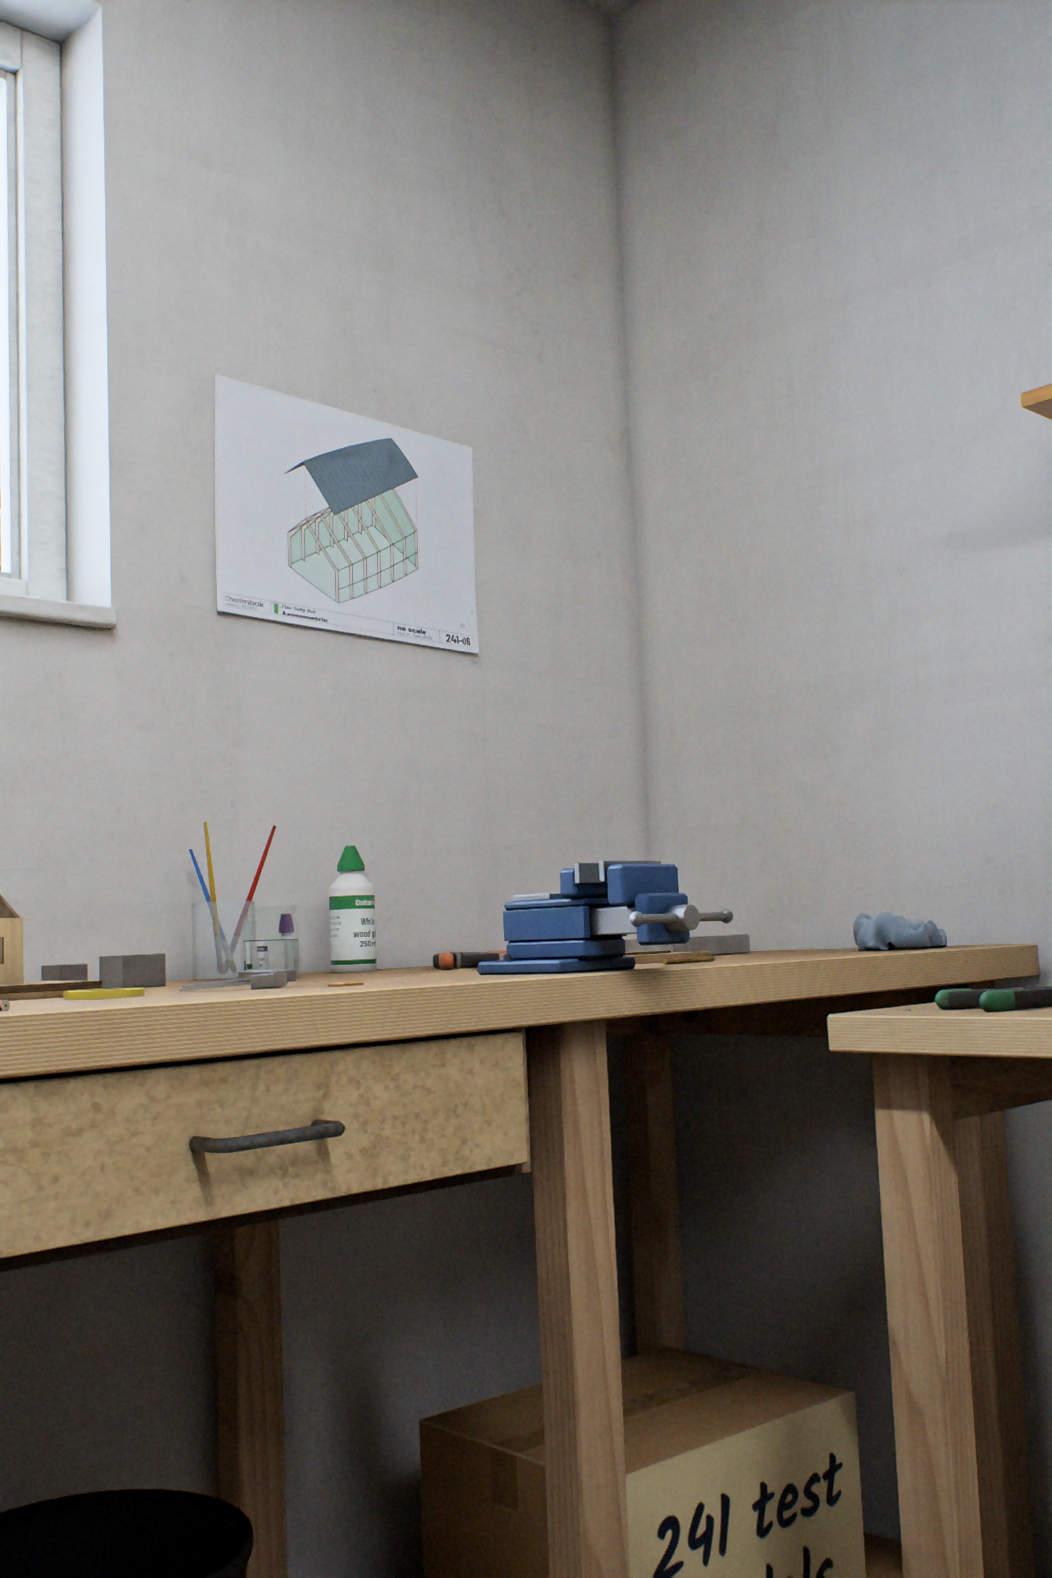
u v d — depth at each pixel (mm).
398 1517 1897
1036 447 1903
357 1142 1132
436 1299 1971
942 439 2000
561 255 2333
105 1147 993
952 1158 1403
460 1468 1657
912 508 2029
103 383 1774
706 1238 2234
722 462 2266
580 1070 1339
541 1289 1331
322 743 1931
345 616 1969
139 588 1771
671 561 2331
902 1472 1389
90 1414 1633
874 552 2069
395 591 2034
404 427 2078
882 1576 1817
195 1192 1035
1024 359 1919
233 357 1894
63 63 1877
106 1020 991
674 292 2346
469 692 2114
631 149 2423
